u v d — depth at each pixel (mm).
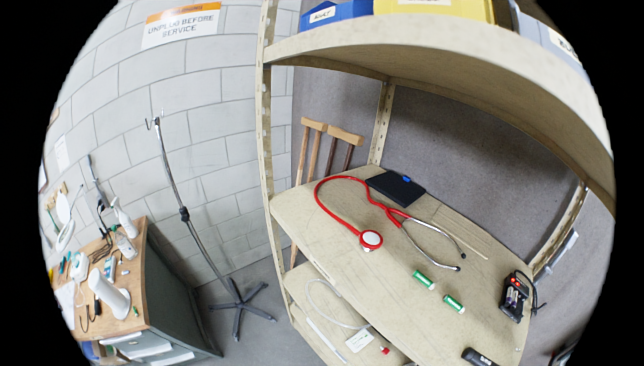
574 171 114
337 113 794
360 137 703
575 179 122
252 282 1411
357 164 811
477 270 298
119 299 258
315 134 912
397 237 379
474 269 301
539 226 261
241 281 1398
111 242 447
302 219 403
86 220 343
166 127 626
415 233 393
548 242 218
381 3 110
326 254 330
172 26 316
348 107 731
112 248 442
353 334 515
